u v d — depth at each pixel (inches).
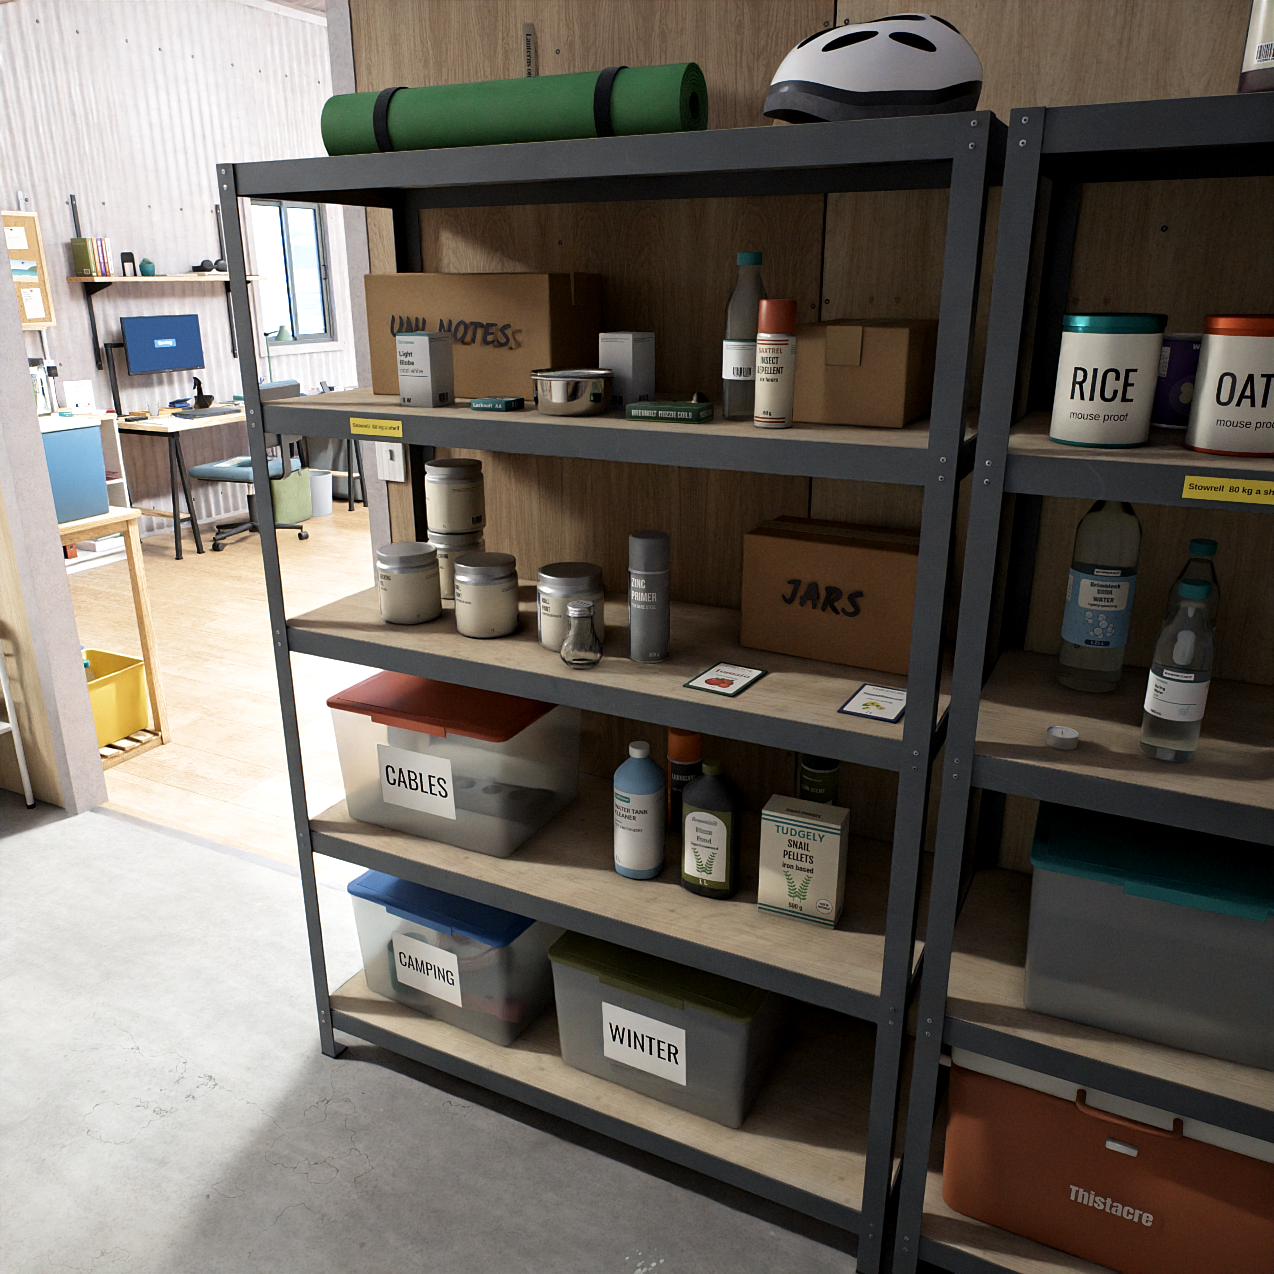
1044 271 60.08
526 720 72.50
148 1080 82.28
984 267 62.37
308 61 277.37
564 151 53.51
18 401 109.53
